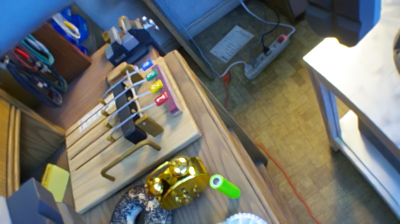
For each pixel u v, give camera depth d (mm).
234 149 479
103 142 604
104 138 609
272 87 1316
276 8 1517
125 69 598
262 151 1194
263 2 1601
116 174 545
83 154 619
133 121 537
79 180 587
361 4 61
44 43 747
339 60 604
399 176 748
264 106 1290
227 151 482
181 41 1269
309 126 1144
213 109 556
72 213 59
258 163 1097
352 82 565
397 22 566
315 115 1153
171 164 407
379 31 582
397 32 523
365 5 62
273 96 1292
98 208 552
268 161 1161
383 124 493
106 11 1426
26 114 600
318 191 1004
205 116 537
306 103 1198
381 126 493
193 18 1654
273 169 1134
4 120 513
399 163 703
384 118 496
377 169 798
